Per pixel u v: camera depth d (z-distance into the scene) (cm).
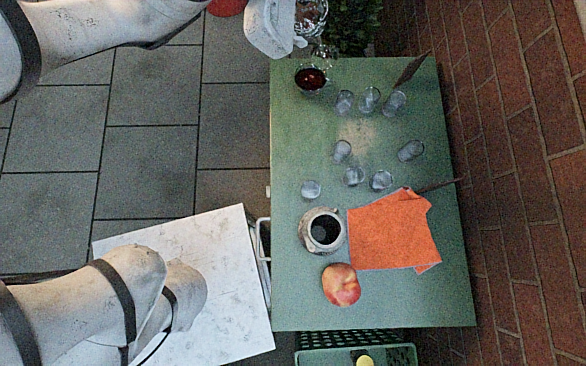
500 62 64.5
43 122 141.5
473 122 74.2
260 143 140.5
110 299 39.3
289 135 79.6
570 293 49.5
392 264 71.9
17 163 136.6
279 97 82.2
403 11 116.1
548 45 52.7
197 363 73.7
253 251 80.4
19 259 126.6
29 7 29.7
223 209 82.8
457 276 71.6
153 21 37.4
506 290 64.0
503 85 63.7
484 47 69.5
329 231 71.0
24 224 130.1
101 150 138.6
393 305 69.9
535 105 55.7
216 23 155.8
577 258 48.2
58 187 134.2
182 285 66.8
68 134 140.2
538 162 55.3
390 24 130.6
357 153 78.7
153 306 45.9
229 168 137.4
